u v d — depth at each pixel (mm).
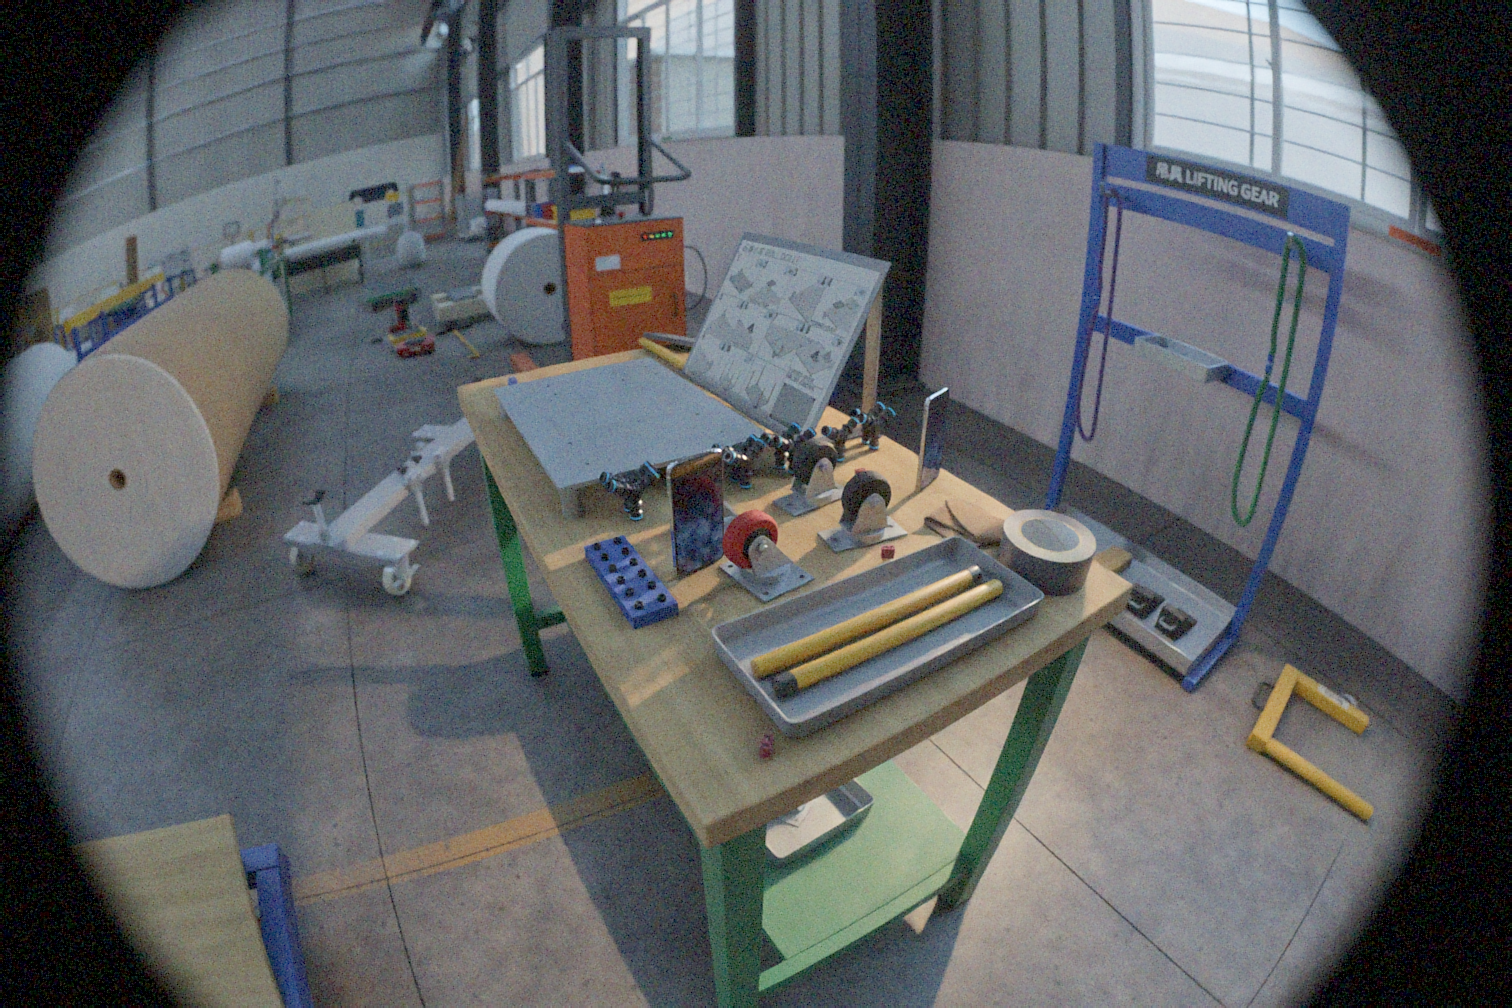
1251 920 935
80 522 1682
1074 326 2730
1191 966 891
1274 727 1363
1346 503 1718
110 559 1818
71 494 1622
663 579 781
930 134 3067
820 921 976
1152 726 1510
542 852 1269
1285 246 1200
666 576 787
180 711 1459
